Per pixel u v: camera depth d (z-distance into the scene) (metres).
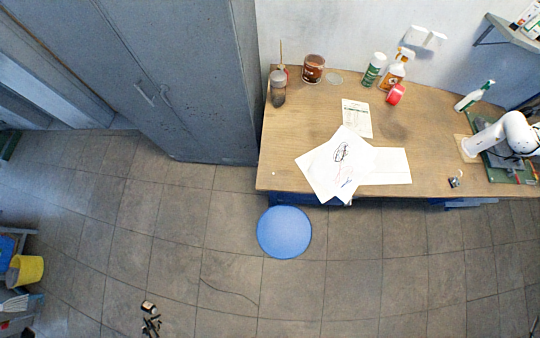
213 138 1.086
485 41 0.523
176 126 0.974
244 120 0.875
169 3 0.351
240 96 0.709
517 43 0.353
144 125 0.982
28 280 1.032
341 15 0.644
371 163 0.709
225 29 0.433
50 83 1.055
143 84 0.646
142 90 0.682
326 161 0.722
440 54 0.677
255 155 1.281
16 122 1.772
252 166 1.505
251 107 0.817
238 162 1.438
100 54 0.479
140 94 0.708
